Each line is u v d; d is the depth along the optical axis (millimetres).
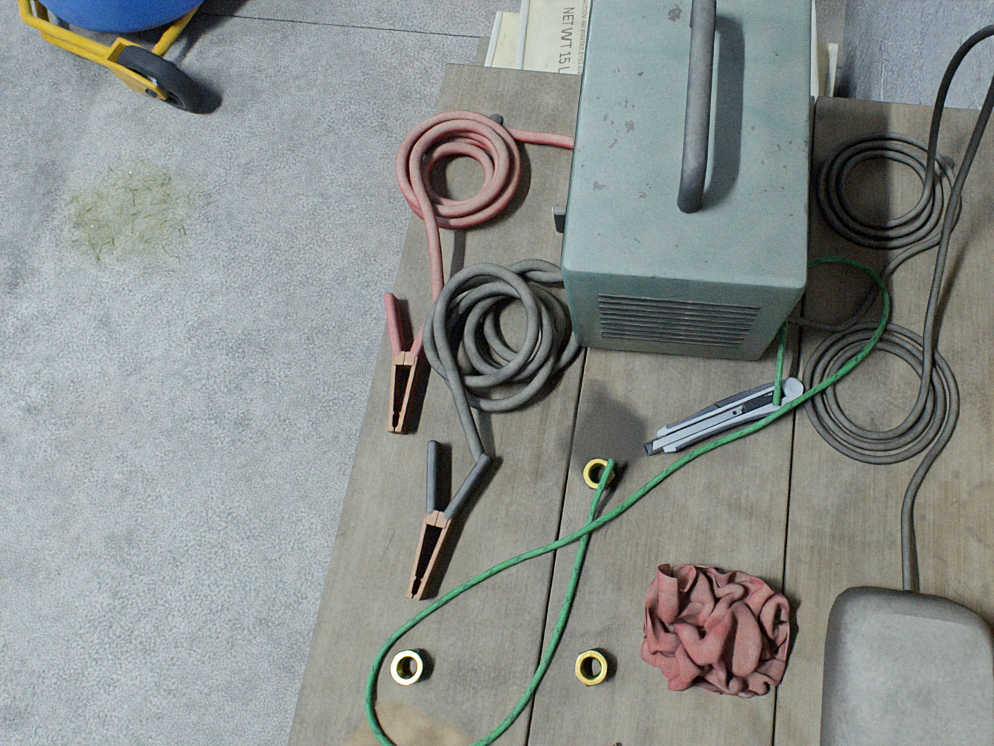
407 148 701
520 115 742
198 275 1677
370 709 581
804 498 621
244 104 1806
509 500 632
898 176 704
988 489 617
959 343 654
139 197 1743
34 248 1716
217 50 1856
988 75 852
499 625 603
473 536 624
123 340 1639
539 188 717
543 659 589
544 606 606
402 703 589
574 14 1281
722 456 635
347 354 1606
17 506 1541
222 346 1624
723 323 553
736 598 582
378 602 612
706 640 550
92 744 1401
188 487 1536
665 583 571
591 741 575
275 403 1581
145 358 1624
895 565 603
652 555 614
